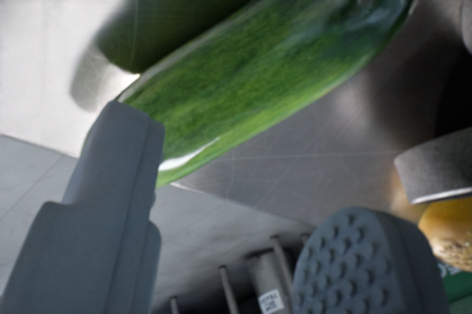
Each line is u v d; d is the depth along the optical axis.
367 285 0.077
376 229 0.081
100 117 0.076
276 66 0.105
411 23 0.140
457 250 0.224
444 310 0.071
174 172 0.123
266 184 0.201
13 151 1.531
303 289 0.094
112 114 0.074
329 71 0.106
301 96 0.110
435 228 0.227
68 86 0.137
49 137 0.154
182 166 0.121
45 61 0.129
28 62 0.128
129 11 0.120
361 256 0.082
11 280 0.051
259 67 0.106
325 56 0.104
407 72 0.157
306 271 0.095
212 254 2.439
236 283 2.835
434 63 0.156
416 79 0.161
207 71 0.111
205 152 0.118
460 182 0.136
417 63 0.155
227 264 2.577
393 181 0.217
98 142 0.070
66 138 0.156
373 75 0.156
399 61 0.152
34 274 0.051
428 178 0.148
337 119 0.172
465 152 0.134
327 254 0.090
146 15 0.122
